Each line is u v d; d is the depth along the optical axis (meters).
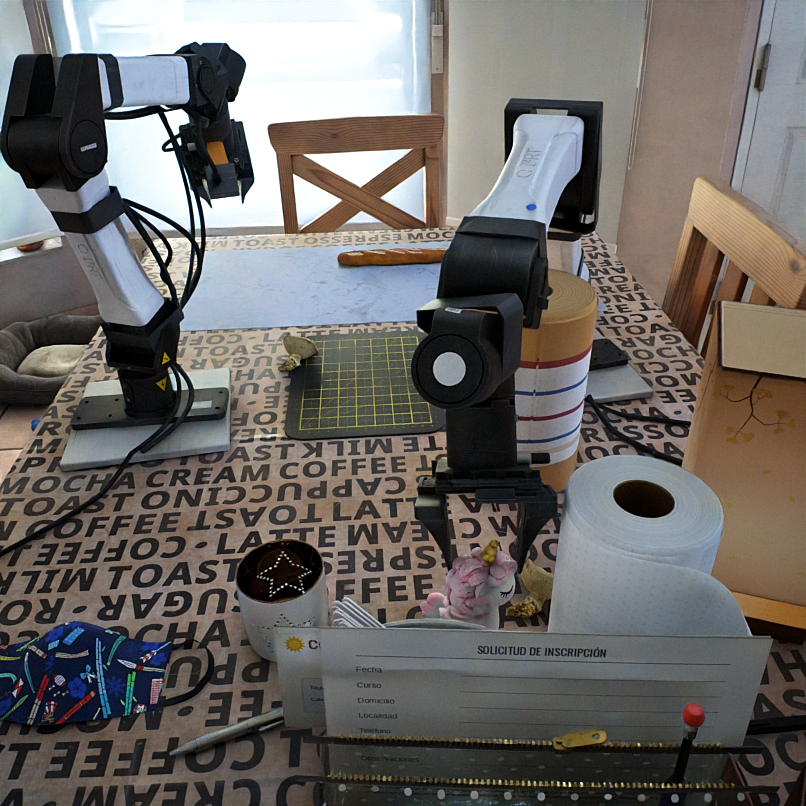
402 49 2.582
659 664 0.468
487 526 0.818
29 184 0.788
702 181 1.281
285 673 0.585
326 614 0.681
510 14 2.408
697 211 1.297
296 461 0.929
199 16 2.488
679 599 0.512
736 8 2.094
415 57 2.598
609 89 2.354
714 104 2.248
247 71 2.590
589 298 0.765
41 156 0.753
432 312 0.589
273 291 1.381
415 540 0.802
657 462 0.584
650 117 2.366
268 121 2.681
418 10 2.520
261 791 0.570
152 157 2.723
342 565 0.773
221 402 1.009
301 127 1.959
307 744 0.603
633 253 2.603
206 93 0.956
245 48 2.550
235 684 0.654
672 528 0.519
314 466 0.919
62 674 0.636
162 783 0.576
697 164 2.356
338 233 1.641
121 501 0.872
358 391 1.064
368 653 0.478
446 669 0.480
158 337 0.942
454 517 0.832
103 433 0.970
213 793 0.569
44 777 0.580
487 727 0.500
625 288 1.350
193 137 1.069
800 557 0.619
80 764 0.590
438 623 0.553
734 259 1.159
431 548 0.791
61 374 2.588
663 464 0.581
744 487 0.604
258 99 2.640
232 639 0.696
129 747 0.603
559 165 0.656
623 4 2.215
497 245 0.566
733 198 1.175
